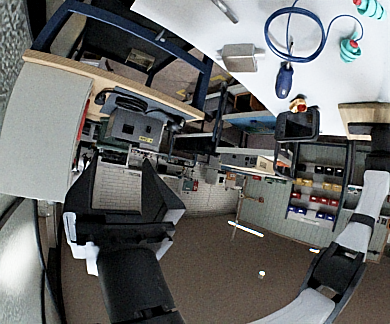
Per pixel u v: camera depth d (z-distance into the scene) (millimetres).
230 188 5574
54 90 177
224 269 2237
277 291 1696
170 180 4056
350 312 921
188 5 137
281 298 1534
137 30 242
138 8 139
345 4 64
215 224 4497
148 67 665
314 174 2313
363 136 330
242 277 2050
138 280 89
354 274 131
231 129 2059
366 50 106
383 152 225
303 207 2362
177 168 4161
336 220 1901
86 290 1078
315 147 2427
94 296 1052
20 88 128
